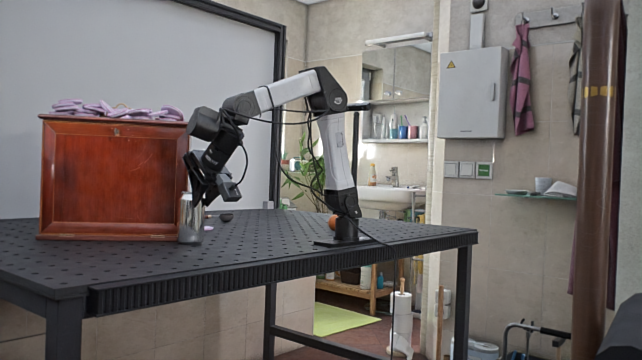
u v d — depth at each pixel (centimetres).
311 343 241.5
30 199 177.0
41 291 83.7
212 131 120.1
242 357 263.6
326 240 141.3
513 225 248.1
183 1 215.3
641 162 167.5
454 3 268.5
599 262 39.8
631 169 169.3
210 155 124.9
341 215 143.6
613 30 40.0
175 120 138.2
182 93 220.9
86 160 131.5
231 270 103.8
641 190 167.4
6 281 92.7
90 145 131.6
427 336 287.5
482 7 257.5
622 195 170.8
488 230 255.7
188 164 127.1
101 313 83.8
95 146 131.8
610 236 181.1
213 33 231.9
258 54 252.5
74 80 186.6
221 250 124.3
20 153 174.1
